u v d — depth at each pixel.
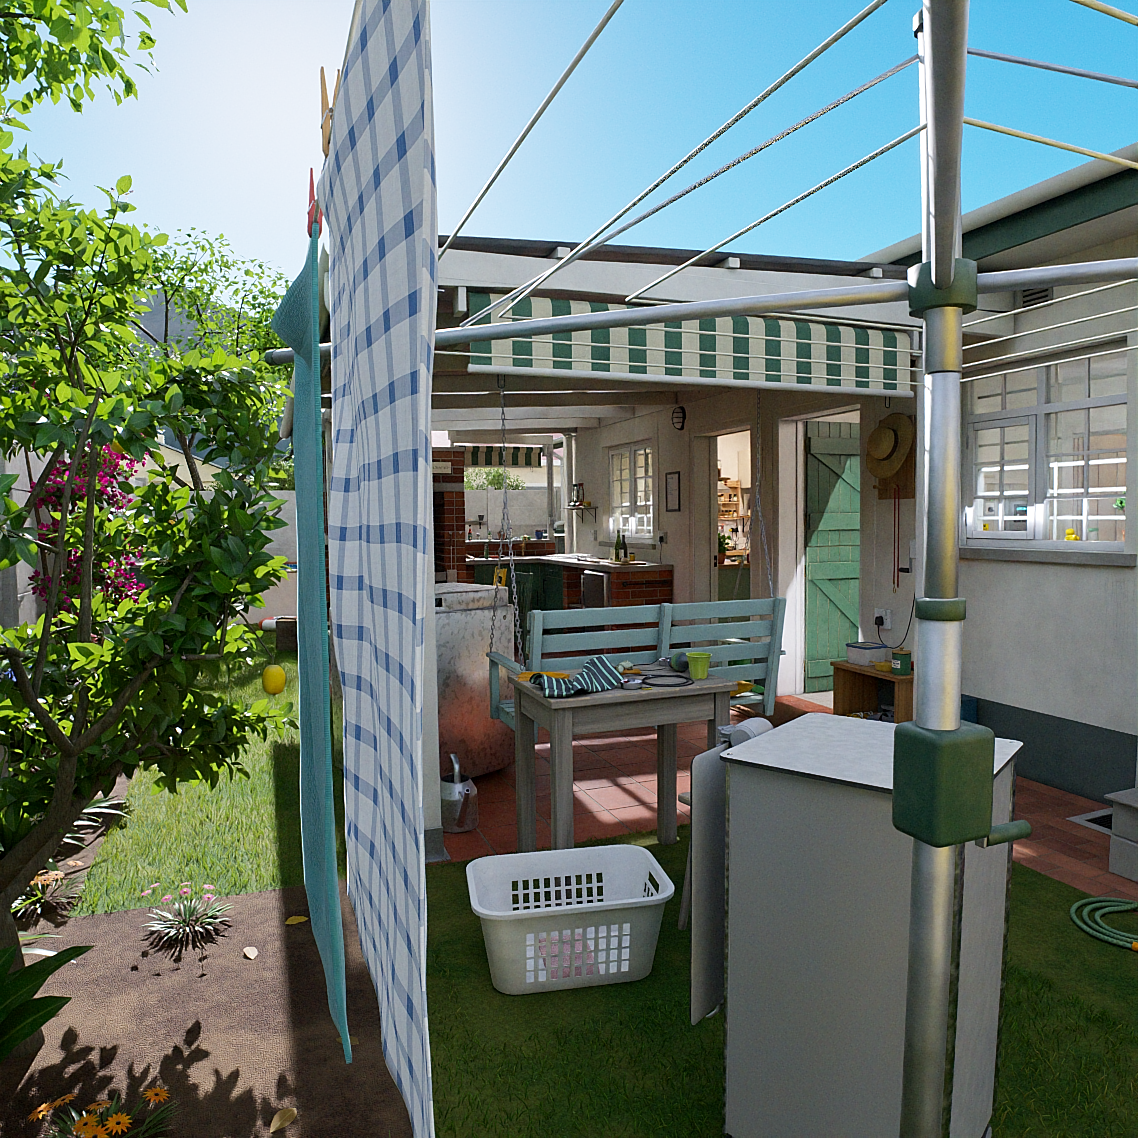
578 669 3.188
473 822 3.501
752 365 3.444
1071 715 3.781
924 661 1.036
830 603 6.112
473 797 3.503
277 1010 2.177
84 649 1.865
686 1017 2.137
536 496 14.951
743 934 1.548
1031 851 3.137
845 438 6.051
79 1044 2.005
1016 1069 1.875
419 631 0.307
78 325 16.336
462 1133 1.722
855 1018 1.409
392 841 0.454
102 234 1.990
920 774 1.030
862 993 1.399
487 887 2.528
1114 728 3.578
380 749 0.480
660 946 2.509
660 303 1.204
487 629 4.135
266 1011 2.171
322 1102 1.816
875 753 1.534
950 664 1.021
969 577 4.333
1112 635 3.577
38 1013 1.583
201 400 2.345
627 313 1.178
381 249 0.403
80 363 2.340
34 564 1.502
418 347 0.374
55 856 3.188
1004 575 4.121
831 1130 1.448
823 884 1.437
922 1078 1.059
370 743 0.562
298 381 1.203
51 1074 1.885
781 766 1.466
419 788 0.308
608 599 7.418
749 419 6.246
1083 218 3.224
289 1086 1.869
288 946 2.521
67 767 1.831
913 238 3.956
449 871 3.079
